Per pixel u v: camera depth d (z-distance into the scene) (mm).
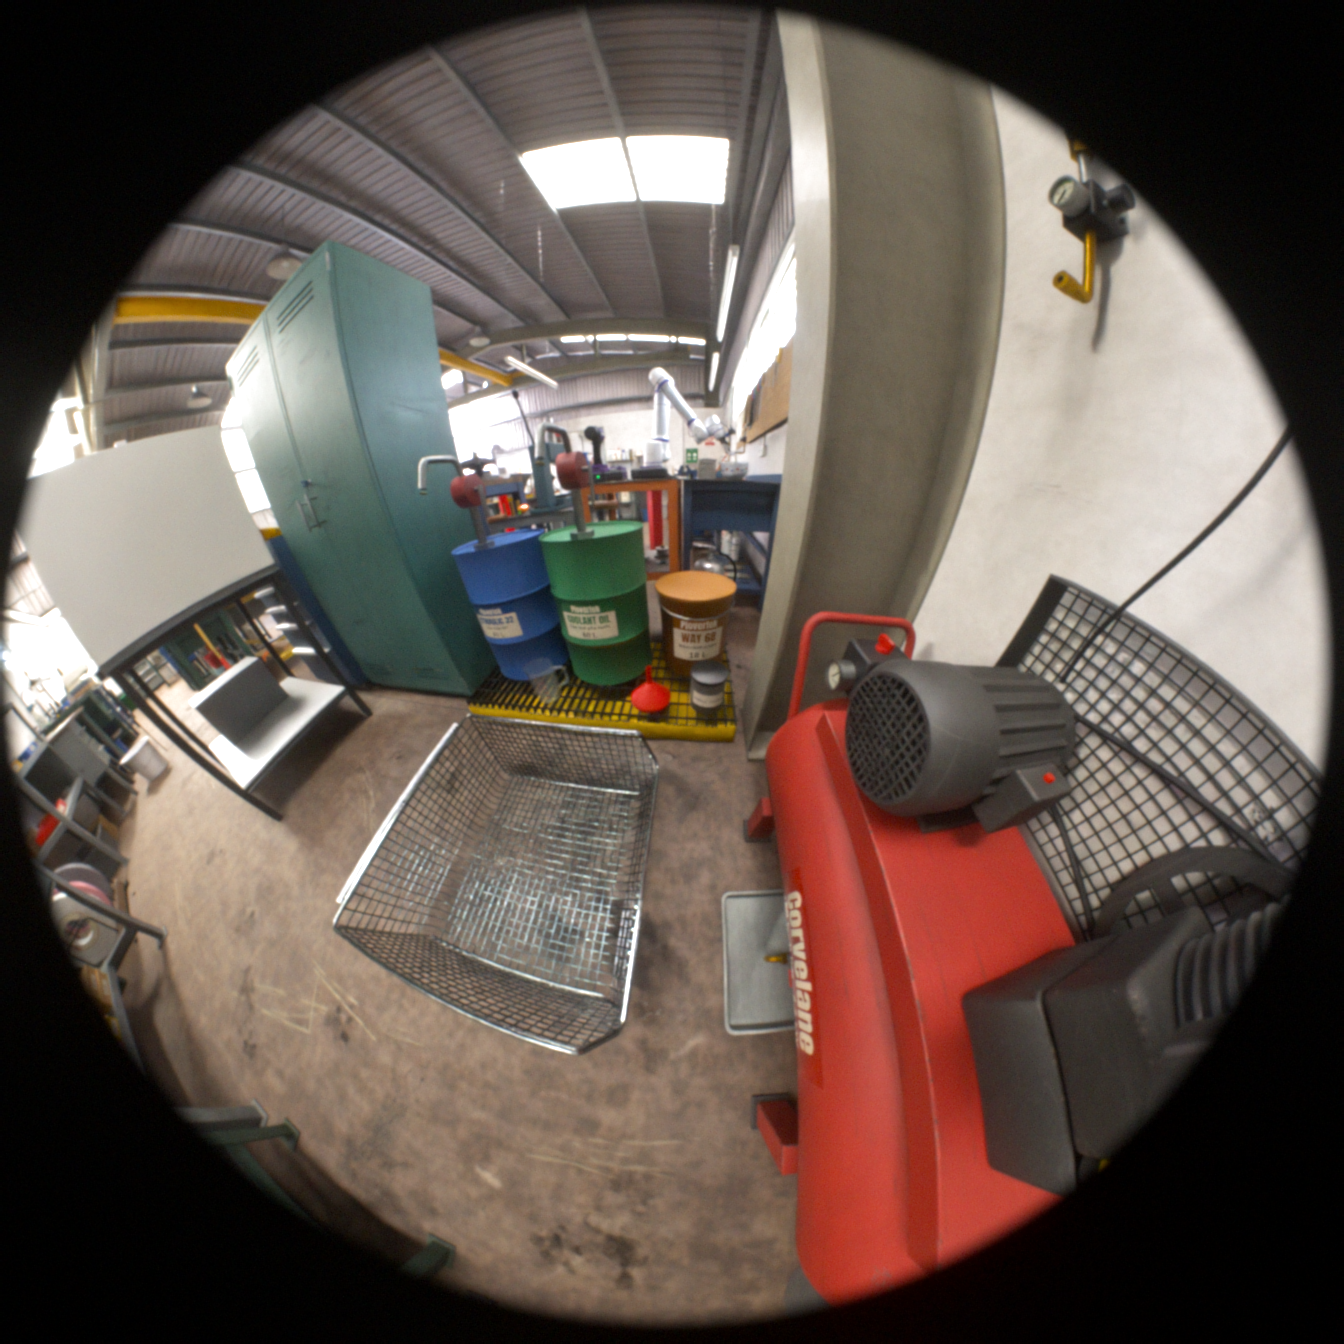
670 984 420
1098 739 151
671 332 4051
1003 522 290
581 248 1931
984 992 88
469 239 1343
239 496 365
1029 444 204
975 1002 87
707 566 1423
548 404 6884
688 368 6079
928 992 117
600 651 975
